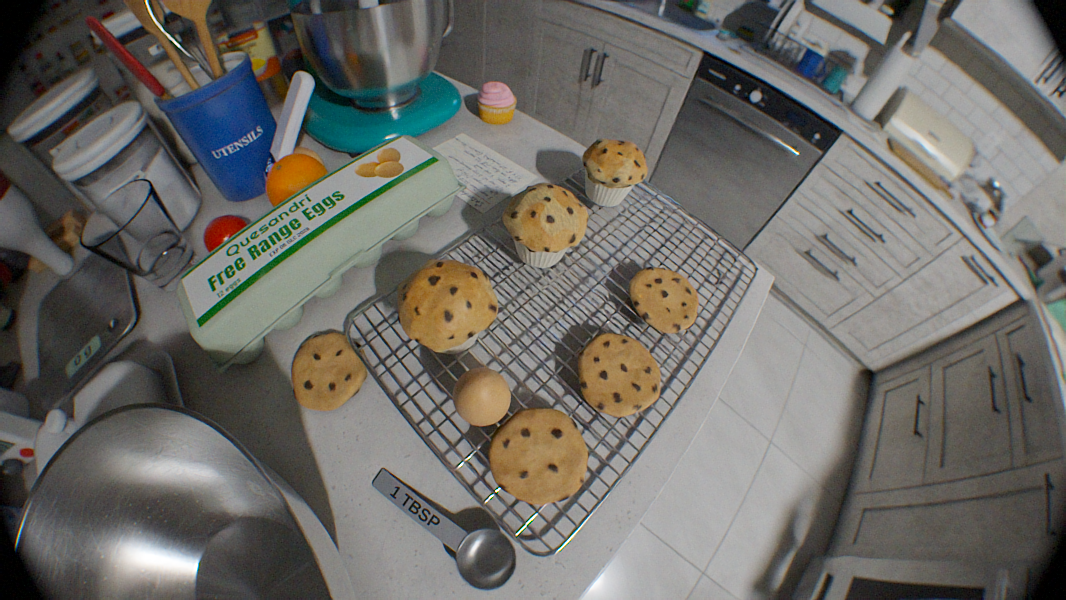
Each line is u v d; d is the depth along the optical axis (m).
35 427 0.149
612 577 0.883
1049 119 0.480
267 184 0.293
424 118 0.425
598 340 0.280
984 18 0.427
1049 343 0.441
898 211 0.860
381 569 0.192
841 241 1.100
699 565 0.909
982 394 0.640
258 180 0.347
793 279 1.369
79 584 0.083
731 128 1.175
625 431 0.267
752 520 0.994
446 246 0.347
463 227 0.363
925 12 0.582
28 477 0.135
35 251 0.208
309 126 0.408
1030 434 0.413
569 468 0.222
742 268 0.381
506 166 0.425
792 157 1.066
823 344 1.440
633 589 0.865
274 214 0.261
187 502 0.164
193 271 0.220
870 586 0.616
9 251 0.211
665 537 0.959
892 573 0.550
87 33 0.615
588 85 1.494
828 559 0.798
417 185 0.302
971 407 0.661
